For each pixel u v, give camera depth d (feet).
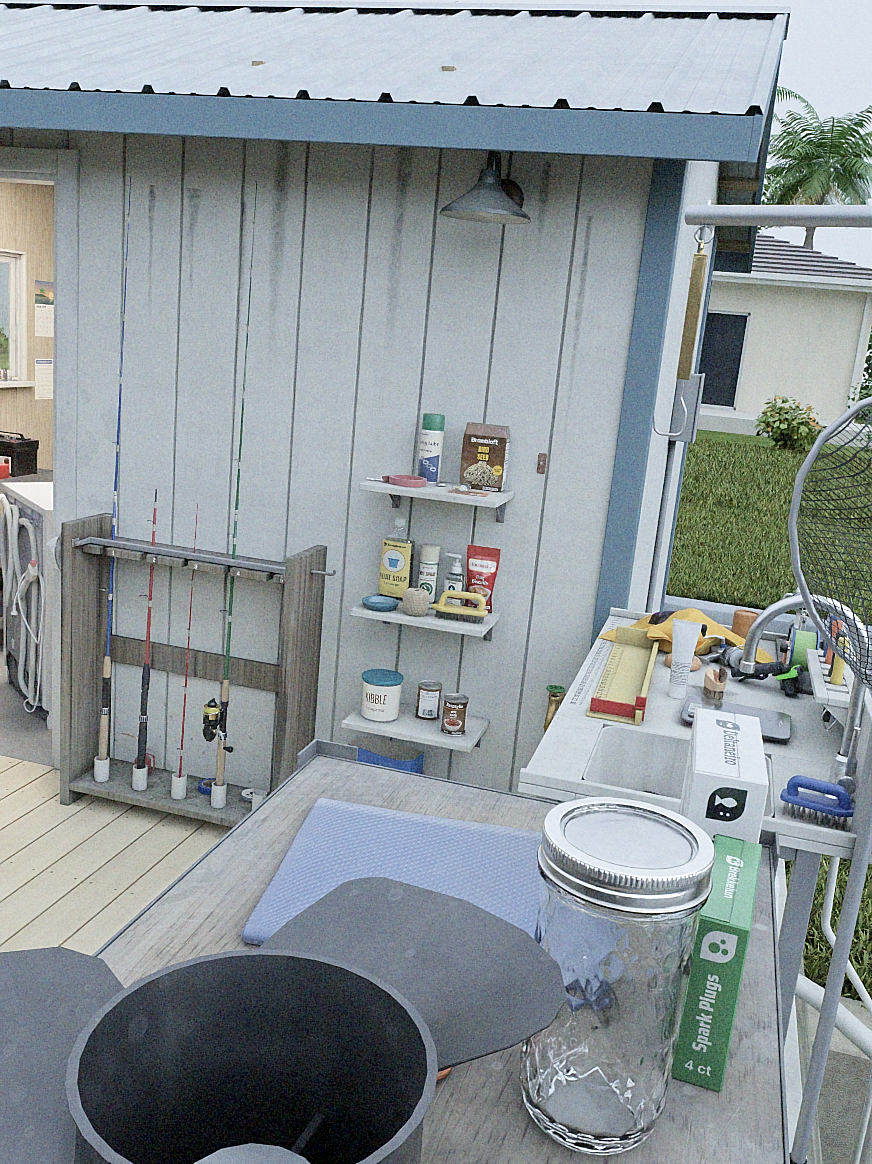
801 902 5.674
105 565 11.343
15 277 17.148
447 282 9.854
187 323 10.674
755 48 10.427
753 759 1.931
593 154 8.344
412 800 2.456
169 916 1.893
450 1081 1.541
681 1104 1.539
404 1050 1.048
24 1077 1.062
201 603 11.290
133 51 11.192
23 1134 1.028
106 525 11.245
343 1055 1.129
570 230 9.451
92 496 11.398
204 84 9.511
